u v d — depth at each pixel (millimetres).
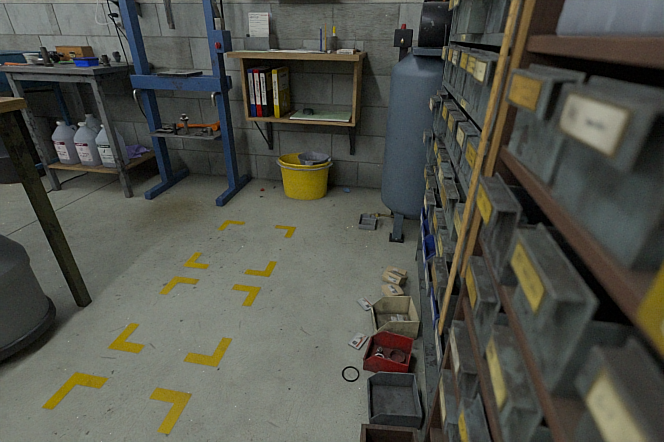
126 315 1421
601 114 259
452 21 1275
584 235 301
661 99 237
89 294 1532
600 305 432
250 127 2581
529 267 350
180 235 1987
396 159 1762
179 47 2398
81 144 2340
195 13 2276
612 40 287
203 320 1402
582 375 260
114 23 2139
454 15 1258
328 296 1539
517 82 440
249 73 2123
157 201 2382
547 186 397
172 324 1380
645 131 218
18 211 2227
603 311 435
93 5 2370
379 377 1126
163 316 1419
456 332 663
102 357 1236
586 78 486
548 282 312
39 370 1186
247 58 2125
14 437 990
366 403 1094
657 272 253
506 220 478
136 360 1227
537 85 385
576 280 310
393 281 1534
